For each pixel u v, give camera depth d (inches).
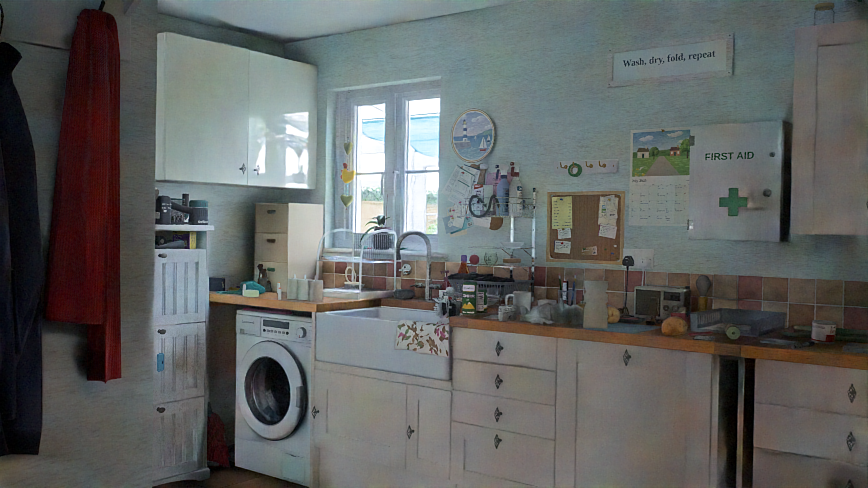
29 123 70.14
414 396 145.25
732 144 130.55
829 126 118.71
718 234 131.91
